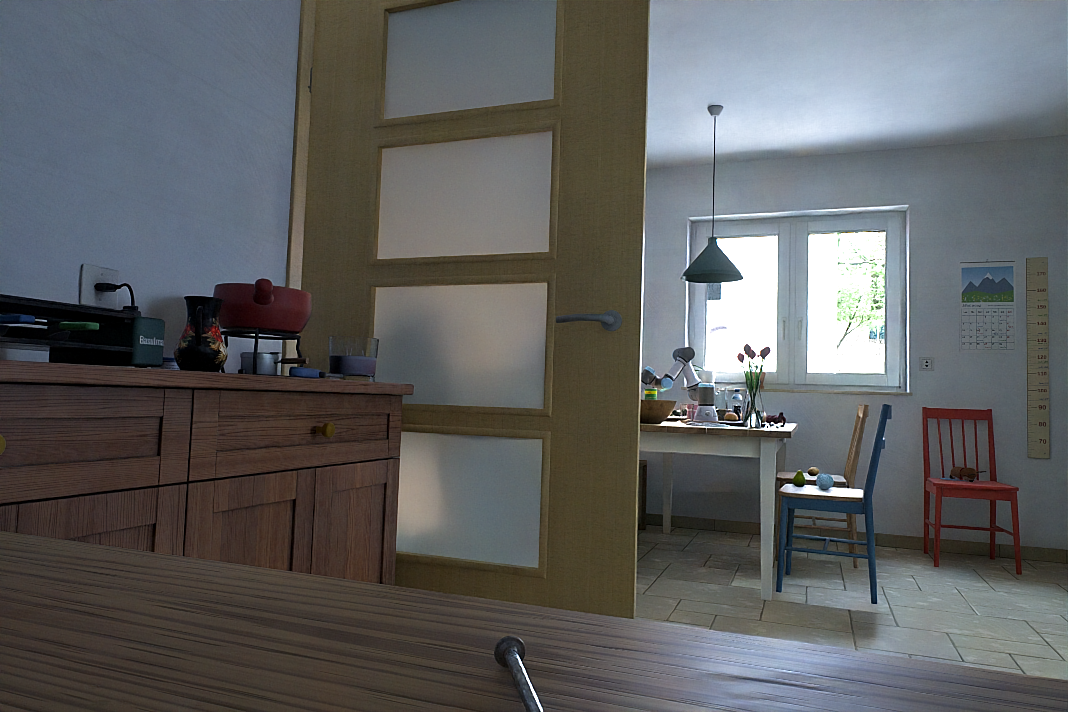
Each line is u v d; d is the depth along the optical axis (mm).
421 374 2001
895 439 4614
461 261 1955
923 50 3430
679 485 5066
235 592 190
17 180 1405
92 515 1072
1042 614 3147
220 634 157
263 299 1563
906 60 3533
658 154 4987
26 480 982
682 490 5057
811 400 4803
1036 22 3153
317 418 1570
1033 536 4321
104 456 1097
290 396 1477
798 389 4977
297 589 195
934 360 4567
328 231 2118
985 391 4458
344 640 156
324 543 1585
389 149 2087
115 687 128
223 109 1893
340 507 1650
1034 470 4342
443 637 160
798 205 4915
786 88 3888
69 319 1172
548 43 1935
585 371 1816
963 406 4494
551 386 1843
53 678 131
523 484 1875
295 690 129
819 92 3924
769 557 3228
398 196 2066
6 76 1384
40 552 227
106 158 1581
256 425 1397
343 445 1647
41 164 1448
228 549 1333
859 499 3284
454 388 1963
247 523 1377
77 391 1049
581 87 1872
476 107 1997
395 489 1854
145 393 1156
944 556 4343
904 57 3504
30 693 124
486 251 1957
